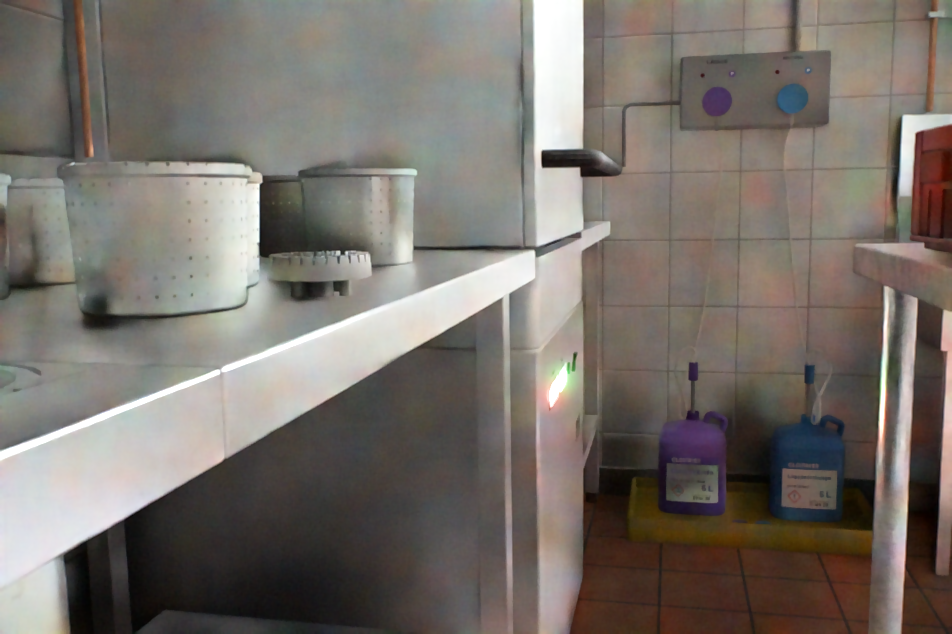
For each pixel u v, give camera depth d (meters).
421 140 1.211
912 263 0.906
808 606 2.015
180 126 1.284
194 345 0.418
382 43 1.204
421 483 1.278
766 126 2.485
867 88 2.493
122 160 1.311
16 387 0.329
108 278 0.521
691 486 2.480
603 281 2.722
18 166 1.220
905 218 2.405
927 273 0.852
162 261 0.520
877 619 1.196
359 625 1.329
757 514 2.492
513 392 1.230
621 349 2.738
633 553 2.334
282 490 1.327
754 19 2.531
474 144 1.196
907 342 1.138
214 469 1.347
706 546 2.372
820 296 2.593
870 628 1.209
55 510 0.265
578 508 1.789
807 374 2.427
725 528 2.352
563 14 1.447
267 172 1.265
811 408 2.641
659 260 2.678
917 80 2.463
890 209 2.522
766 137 2.567
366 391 1.277
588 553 2.339
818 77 2.424
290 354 0.427
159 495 0.319
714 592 2.095
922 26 2.443
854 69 2.493
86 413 0.284
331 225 0.904
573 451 1.681
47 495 0.261
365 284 0.718
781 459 2.424
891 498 1.167
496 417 1.162
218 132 1.272
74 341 0.437
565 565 1.571
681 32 2.578
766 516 2.475
